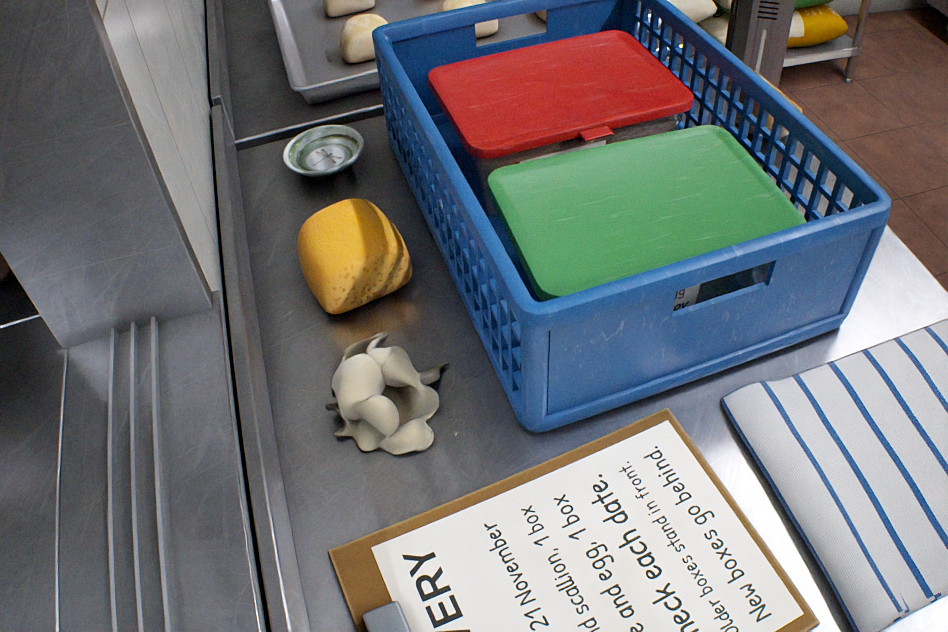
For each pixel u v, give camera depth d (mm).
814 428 587
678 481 572
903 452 565
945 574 488
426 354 683
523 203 650
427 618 516
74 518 474
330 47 1079
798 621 487
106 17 438
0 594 436
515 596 522
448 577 536
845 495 540
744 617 494
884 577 485
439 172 644
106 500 483
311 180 868
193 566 448
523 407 593
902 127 2264
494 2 821
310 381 672
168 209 519
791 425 580
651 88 760
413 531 563
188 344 572
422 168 736
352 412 610
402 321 711
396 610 511
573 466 589
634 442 599
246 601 431
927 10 2849
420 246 778
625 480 577
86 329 573
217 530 464
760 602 500
